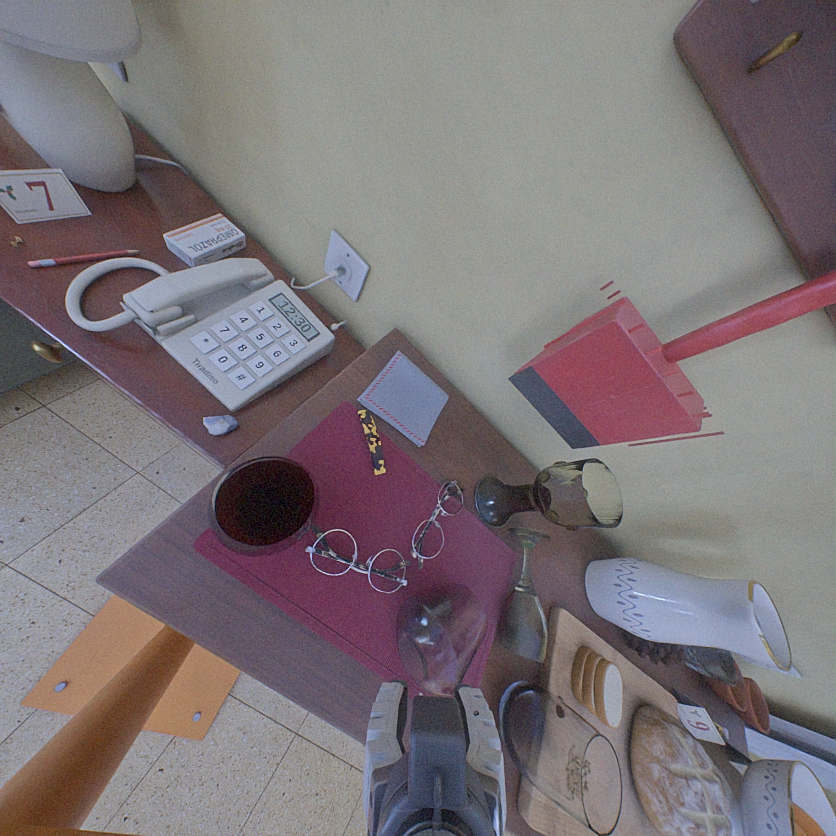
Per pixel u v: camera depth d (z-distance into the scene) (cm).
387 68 25.8
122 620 74.4
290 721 86.1
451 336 43.6
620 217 24.6
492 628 37.7
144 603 22.4
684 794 35.4
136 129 45.2
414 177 30.9
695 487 39.6
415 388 43.6
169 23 33.1
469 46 22.3
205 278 36.8
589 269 28.4
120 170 38.4
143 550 23.3
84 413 84.1
